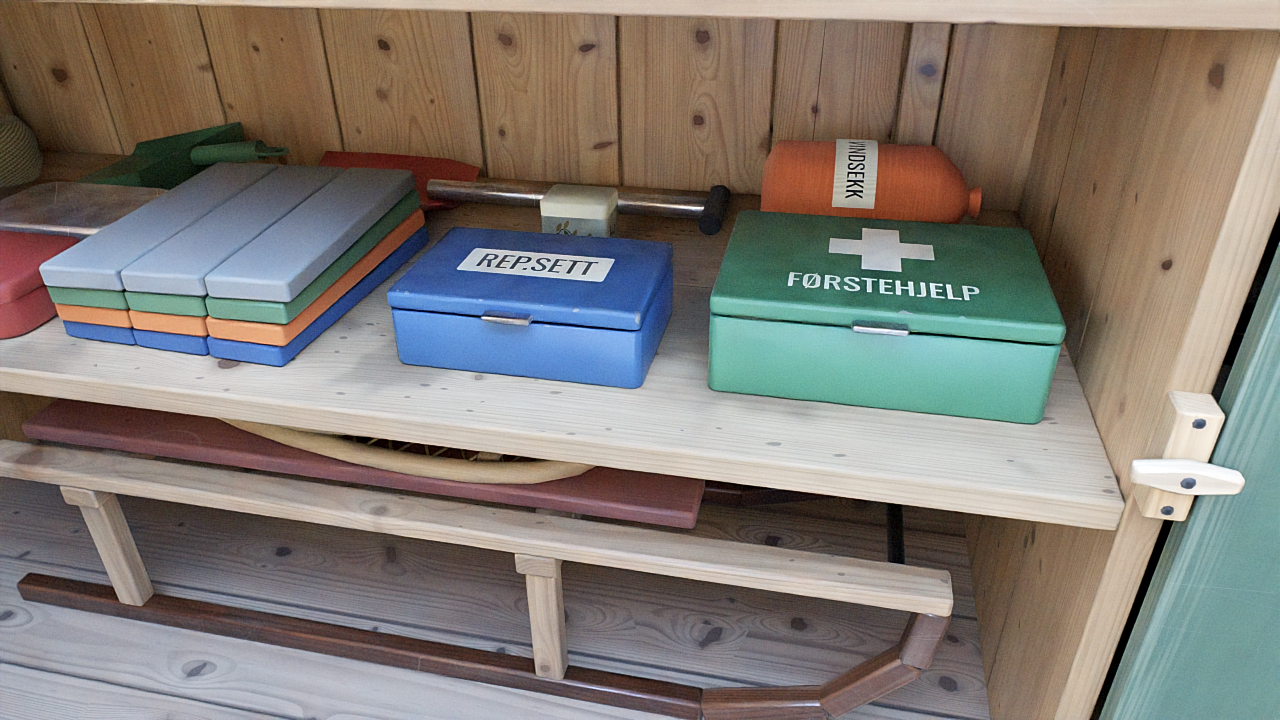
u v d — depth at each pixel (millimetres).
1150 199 601
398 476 910
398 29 1086
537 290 712
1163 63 602
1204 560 568
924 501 620
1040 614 765
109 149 1270
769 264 712
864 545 1132
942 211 870
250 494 886
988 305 646
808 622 1025
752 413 683
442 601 1062
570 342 703
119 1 564
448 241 799
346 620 1039
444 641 1010
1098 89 750
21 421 1311
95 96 1232
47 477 931
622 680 926
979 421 669
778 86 1022
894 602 764
